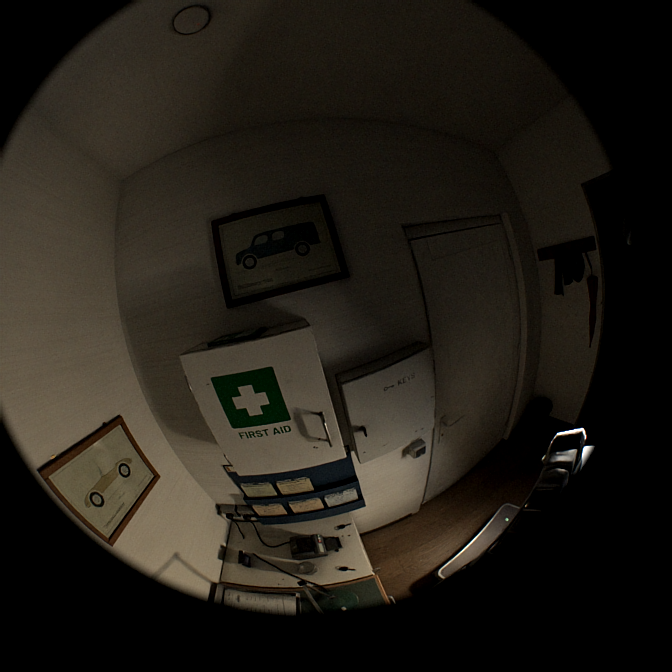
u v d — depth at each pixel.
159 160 0.585
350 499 0.477
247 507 0.460
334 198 0.629
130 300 0.534
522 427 0.605
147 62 0.145
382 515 0.517
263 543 0.287
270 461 0.395
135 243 0.552
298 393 0.423
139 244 0.554
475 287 0.730
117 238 0.543
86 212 0.362
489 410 0.695
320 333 0.588
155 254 0.558
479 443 0.672
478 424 0.680
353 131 0.671
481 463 0.627
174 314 0.550
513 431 0.642
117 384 0.394
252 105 0.515
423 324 0.622
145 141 0.451
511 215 0.764
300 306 0.590
